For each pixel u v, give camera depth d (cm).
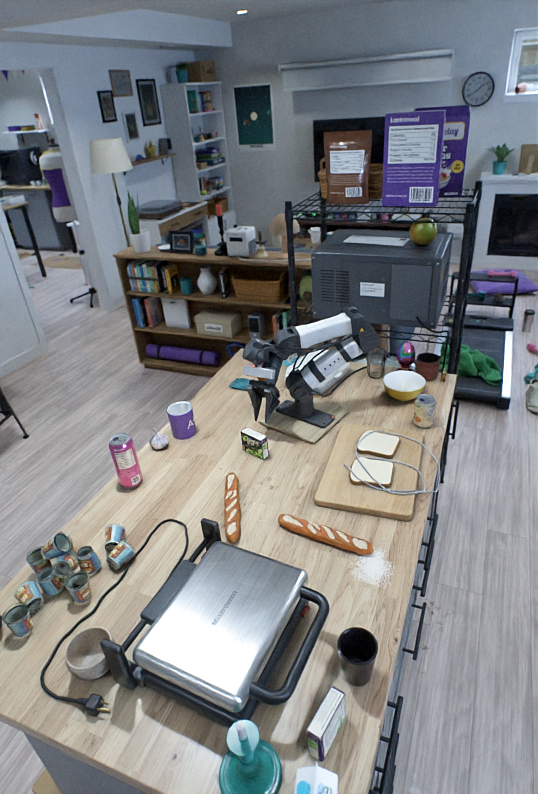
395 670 137.0
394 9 499.0
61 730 90.4
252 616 95.1
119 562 118.8
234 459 153.4
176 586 103.0
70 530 132.5
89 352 440.4
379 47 519.2
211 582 102.3
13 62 380.2
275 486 141.9
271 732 87.8
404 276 183.8
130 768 84.6
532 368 367.3
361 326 151.6
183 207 560.5
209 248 358.7
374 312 195.6
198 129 616.2
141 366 411.0
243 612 96.0
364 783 80.6
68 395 378.5
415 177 172.2
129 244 533.2
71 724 91.2
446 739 166.7
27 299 422.6
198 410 178.2
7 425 348.6
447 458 288.1
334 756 84.1
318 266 194.4
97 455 312.4
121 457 138.5
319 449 154.8
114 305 523.2
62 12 272.3
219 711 87.3
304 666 88.5
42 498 281.7
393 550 119.9
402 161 171.1
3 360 411.2
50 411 360.6
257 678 87.0
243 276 348.9
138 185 532.7
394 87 532.0
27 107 706.1
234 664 87.4
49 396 379.2
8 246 398.8
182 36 485.3
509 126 512.1
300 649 90.6
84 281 614.1
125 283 370.5
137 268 362.2
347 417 168.4
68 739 89.1
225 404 180.3
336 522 128.8
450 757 162.3
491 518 247.4
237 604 97.5
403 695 179.4
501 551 230.1
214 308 375.1
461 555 229.7
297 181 619.3
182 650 90.2
